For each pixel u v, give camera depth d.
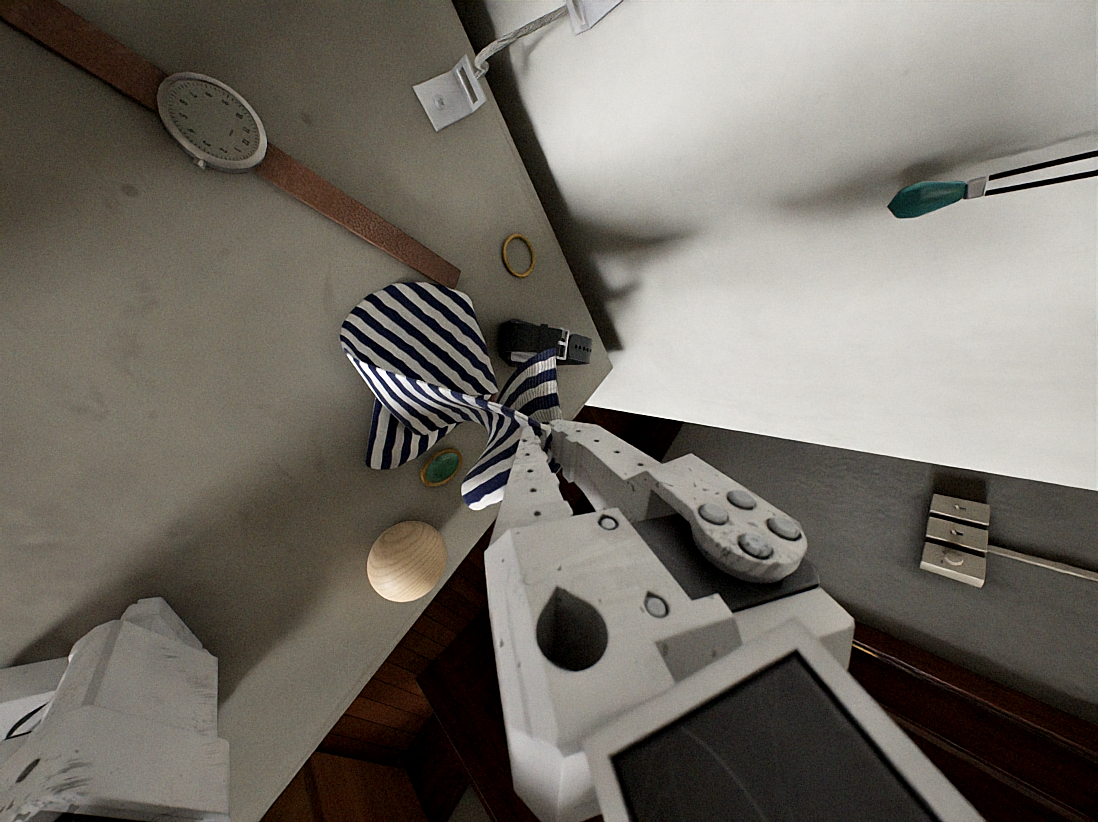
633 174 0.263
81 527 0.152
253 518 0.192
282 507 0.201
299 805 0.904
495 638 0.069
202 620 0.184
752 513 0.078
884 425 0.285
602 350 0.375
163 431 0.165
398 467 0.243
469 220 0.252
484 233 0.262
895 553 1.073
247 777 0.208
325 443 0.211
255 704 0.205
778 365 0.304
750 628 0.064
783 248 0.239
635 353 0.401
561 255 0.317
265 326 0.184
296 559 0.209
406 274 0.228
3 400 0.135
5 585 0.141
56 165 0.135
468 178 0.248
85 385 0.147
